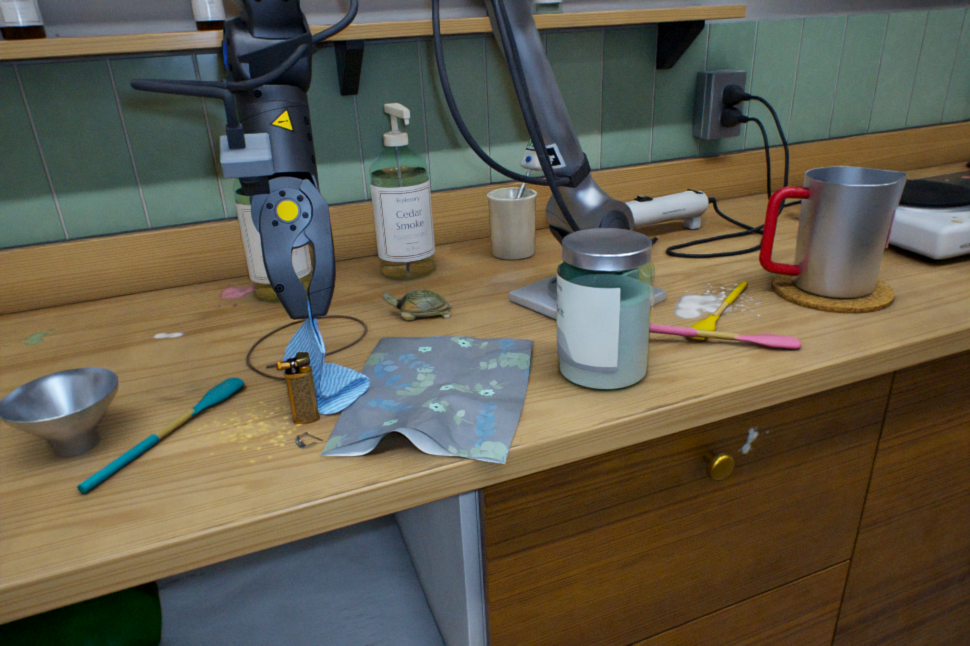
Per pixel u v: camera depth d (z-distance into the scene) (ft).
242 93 2.030
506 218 3.484
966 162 5.168
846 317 2.780
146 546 1.731
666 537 2.618
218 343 2.807
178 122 3.208
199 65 3.154
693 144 4.307
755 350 2.553
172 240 3.340
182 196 3.333
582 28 3.772
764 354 2.521
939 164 5.110
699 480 2.565
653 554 2.627
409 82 3.528
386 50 3.429
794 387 2.411
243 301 3.217
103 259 3.259
